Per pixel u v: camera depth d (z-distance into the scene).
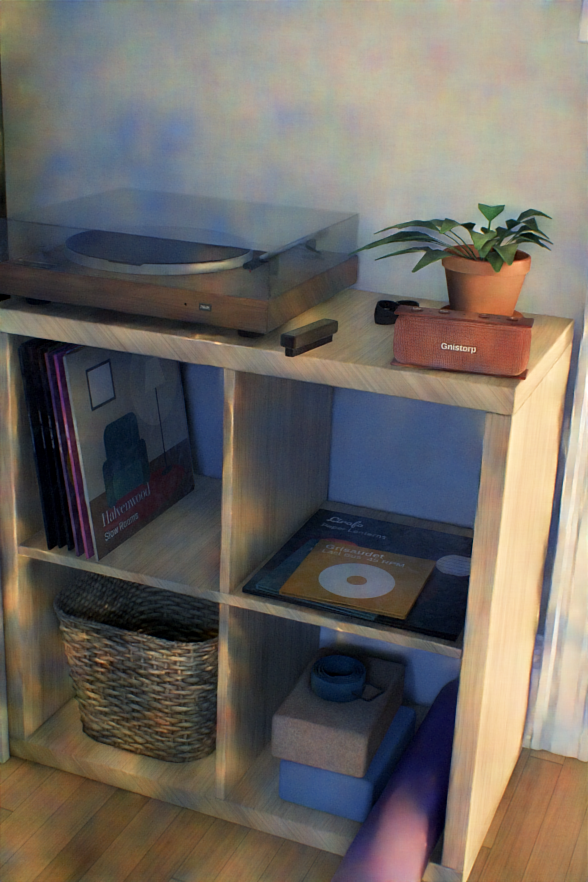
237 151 1.976
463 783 1.684
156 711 1.903
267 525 1.835
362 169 1.905
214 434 2.158
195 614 2.177
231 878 1.751
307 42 1.876
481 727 1.661
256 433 1.733
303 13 1.865
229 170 1.992
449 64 1.805
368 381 1.552
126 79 2.012
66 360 1.733
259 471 1.768
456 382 1.507
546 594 2.008
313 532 1.922
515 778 2.003
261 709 1.949
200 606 2.170
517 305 1.877
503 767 1.914
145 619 2.191
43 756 1.978
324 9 1.851
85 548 1.823
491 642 1.621
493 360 1.507
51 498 1.834
